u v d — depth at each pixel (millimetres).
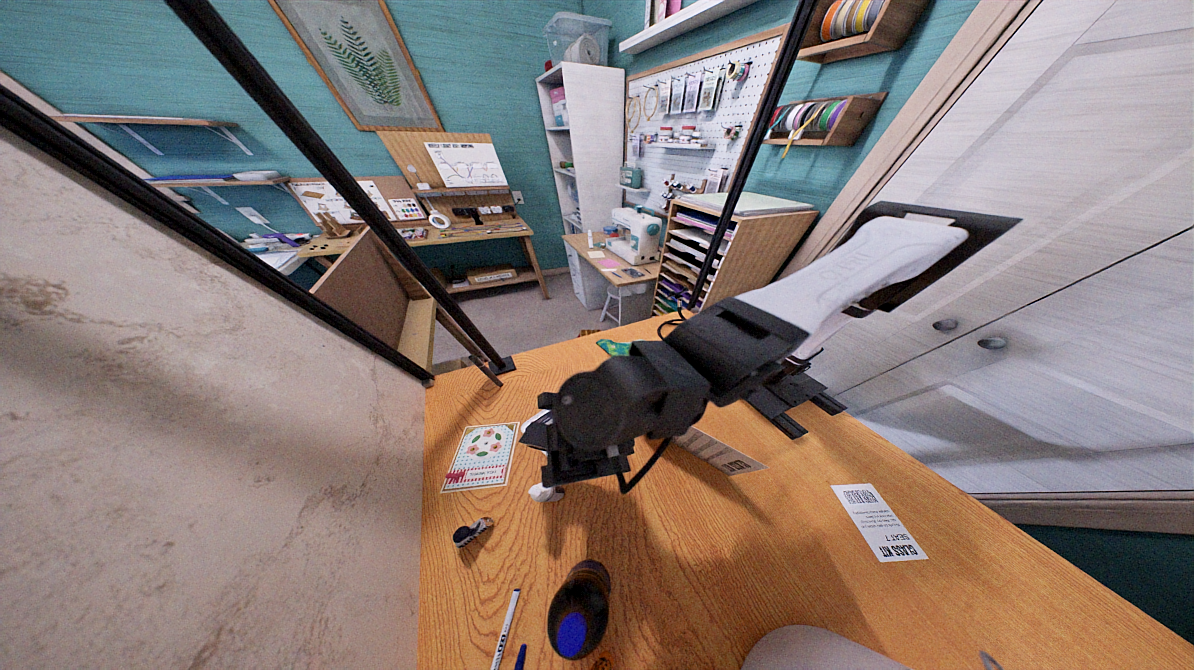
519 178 1907
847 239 241
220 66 1120
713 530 368
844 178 709
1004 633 295
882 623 299
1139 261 421
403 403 463
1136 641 292
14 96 179
